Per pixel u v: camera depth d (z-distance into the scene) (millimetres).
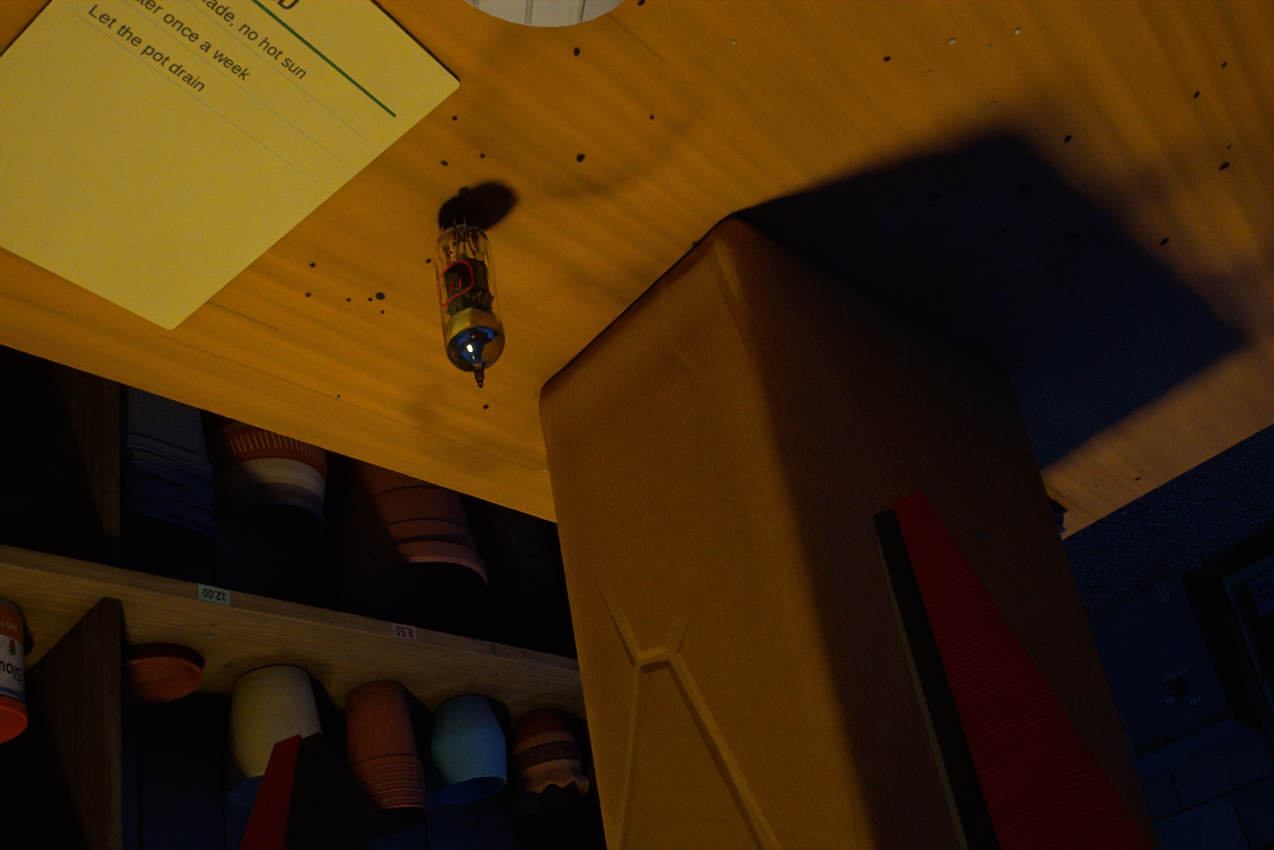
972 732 84
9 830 1601
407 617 2327
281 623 1727
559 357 518
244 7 337
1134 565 4333
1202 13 441
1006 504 562
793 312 473
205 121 366
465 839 2373
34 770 1583
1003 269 549
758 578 428
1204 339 658
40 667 1627
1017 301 575
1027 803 79
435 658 1972
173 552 1884
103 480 1601
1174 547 4295
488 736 2100
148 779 1896
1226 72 472
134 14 330
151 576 1571
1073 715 526
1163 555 4328
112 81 346
